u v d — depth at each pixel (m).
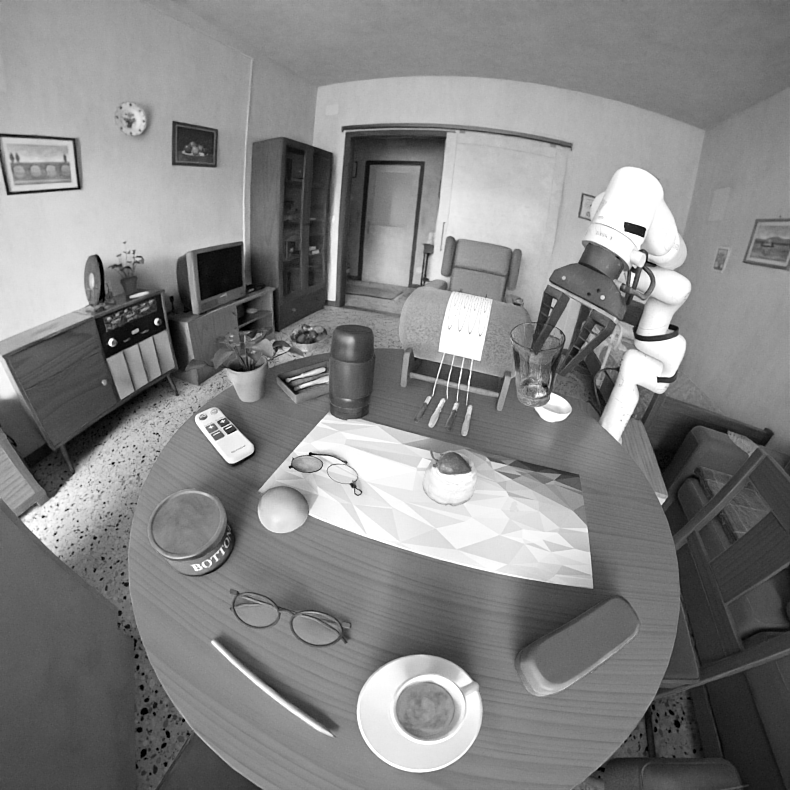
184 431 0.510
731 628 0.333
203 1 0.863
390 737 0.172
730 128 1.167
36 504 0.895
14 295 0.837
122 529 0.967
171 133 1.335
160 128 1.243
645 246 0.326
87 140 0.881
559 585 0.325
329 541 0.372
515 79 1.872
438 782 0.144
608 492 0.470
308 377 0.691
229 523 0.368
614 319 0.315
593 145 2.001
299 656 0.240
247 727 0.167
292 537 0.369
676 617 0.256
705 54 0.762
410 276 4.993
